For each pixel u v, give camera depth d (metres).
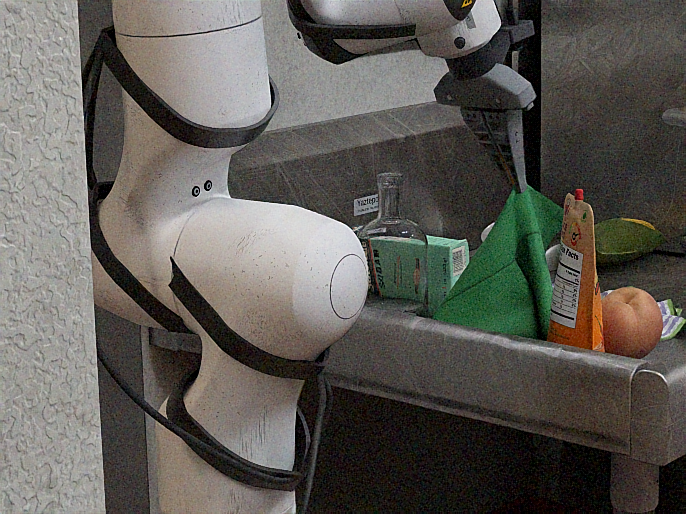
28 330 0.493
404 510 2.413
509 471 2.609
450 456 2.483
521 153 1.789
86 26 1.929
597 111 2.333
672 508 2.607
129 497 2.035
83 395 0.513
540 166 2.490
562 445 2.538
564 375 1.584
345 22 1.601
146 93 1.206
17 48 0.477
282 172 2.040
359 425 2.308
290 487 1.298
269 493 1.296
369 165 2.165
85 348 0.511
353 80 2.203
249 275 1.214
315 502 2.257
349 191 2.141
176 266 1.250
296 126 2.113
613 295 1.785
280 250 1.209
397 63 2.269
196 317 1.245
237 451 1.274
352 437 2.300
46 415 0.503
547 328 1.782
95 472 0.521
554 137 2.388
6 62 0.474
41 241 0.493
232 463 1.252
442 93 1.792
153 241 1.262
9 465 0.494
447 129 2.282
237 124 1.217
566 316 1.681
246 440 1.274
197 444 1.238
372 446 2.336
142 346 1.975
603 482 2.834
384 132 2.193
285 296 1.203
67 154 0.496
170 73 1.195
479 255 1.817
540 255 1.805
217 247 1.233
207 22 1.186
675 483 2.595
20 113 0.481
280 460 1.299
